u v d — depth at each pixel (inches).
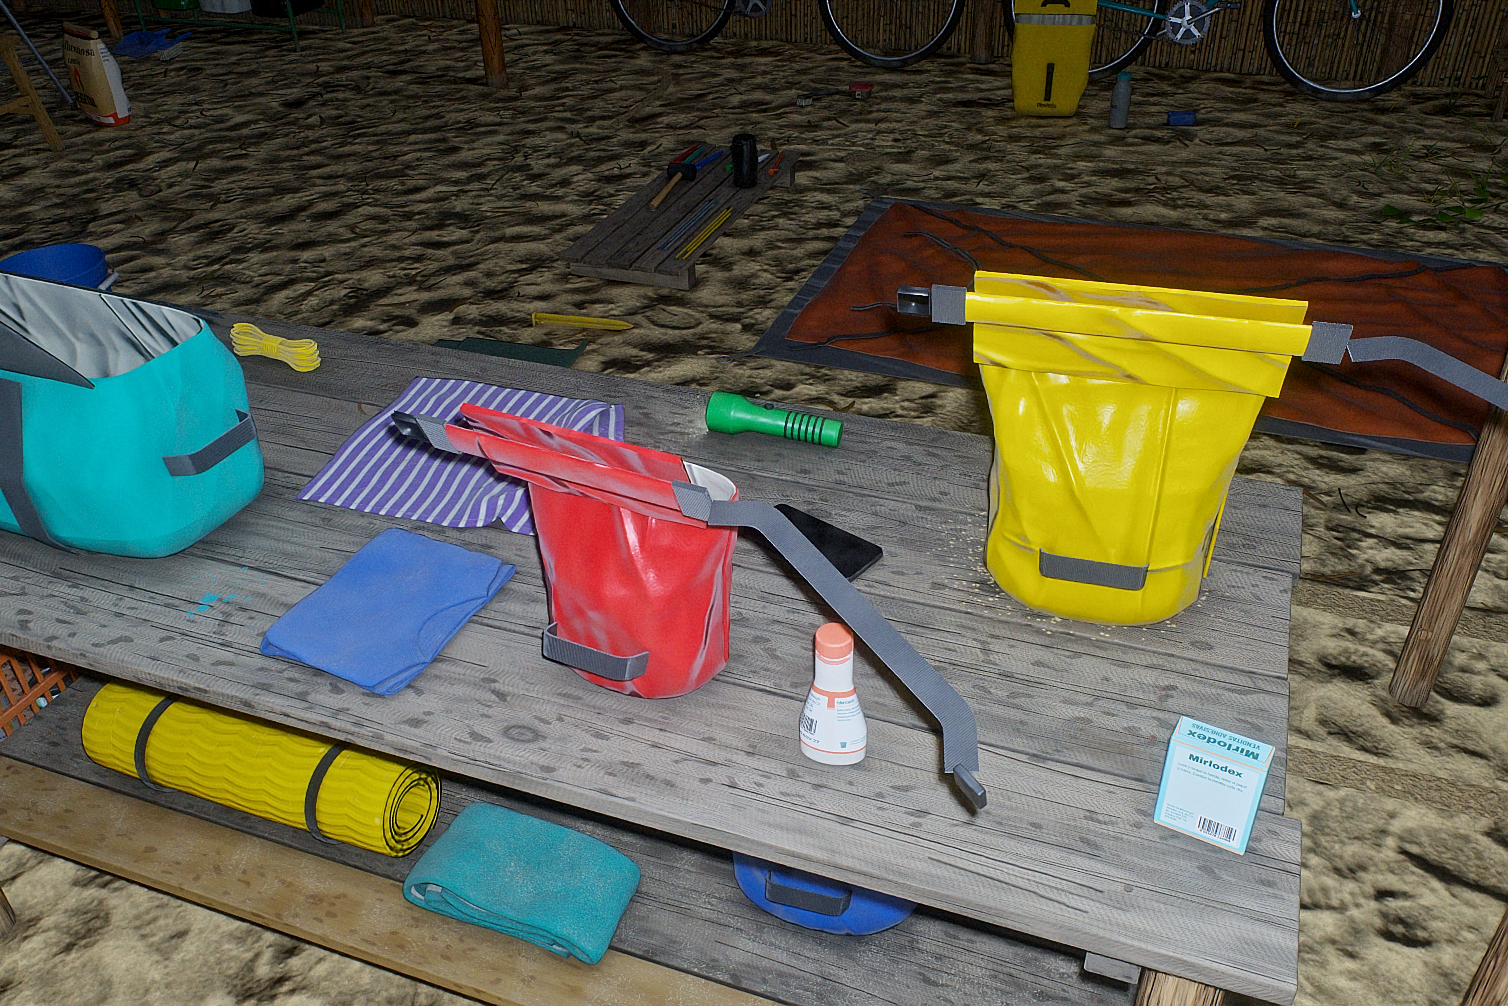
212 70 238.25
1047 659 49.24
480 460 62.52
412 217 172.70
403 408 67.04
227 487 56.87
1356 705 89.45
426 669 49.76
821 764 44.96
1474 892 75.88
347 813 63.95
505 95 219.19
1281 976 37.37
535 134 201.09
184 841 67.96
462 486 60.59
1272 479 113.59
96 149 201.19
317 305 150.07
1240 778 39.53
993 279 43.12
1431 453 115.95
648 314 145.64
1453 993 70.38
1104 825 42.30
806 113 206.19
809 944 61.48
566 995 59.52
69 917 77.10
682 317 144.69
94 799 70.67
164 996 72.58
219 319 76.91
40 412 51.85
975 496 58.76
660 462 39.67
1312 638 95.49
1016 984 59.34
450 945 62.01
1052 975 59.69
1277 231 160.49
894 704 47.38
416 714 47.65
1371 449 117.51
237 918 76.93
